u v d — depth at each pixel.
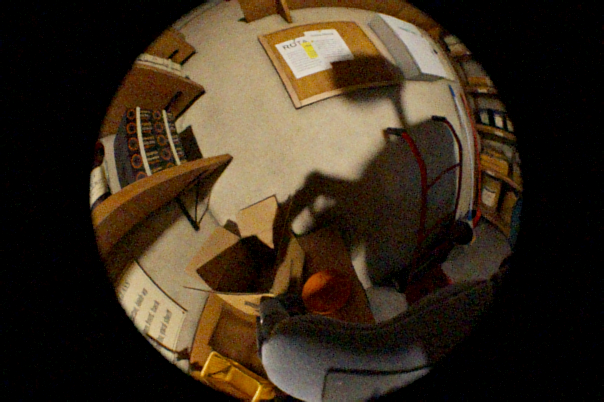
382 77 0.364
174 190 0.264
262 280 0.403
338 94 0.397
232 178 0.500
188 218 0.391
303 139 0.470
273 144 0.469
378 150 0.498
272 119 0.435
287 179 0.520
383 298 0.730
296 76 0.364
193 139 0.420
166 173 0.154
